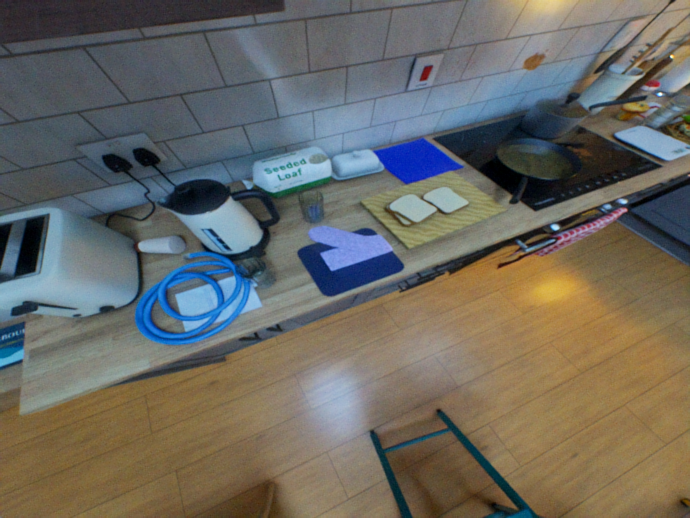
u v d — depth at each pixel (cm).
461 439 98.0
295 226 66.7
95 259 47.1
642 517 96.6
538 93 91.5
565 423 113.0
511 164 79.2
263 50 47.2
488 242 63.8
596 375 123.8
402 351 130.1
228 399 118.4
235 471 104.2
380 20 49.8
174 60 43.7
